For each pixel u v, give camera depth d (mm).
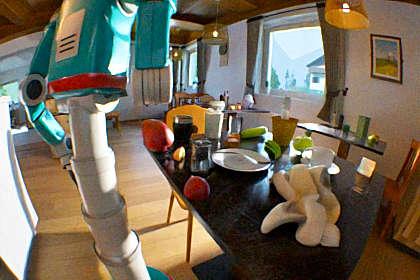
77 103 277
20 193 642
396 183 996
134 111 4802
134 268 446
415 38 659
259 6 2335
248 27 2542
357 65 1405
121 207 408
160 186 1762
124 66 328
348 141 1051
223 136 861
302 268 197
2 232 323
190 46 4625
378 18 965
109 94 320
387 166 1271
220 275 848
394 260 676
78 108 283
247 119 3123
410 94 931
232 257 235
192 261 949
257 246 245
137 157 2424
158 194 1621
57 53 223
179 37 4746
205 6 2721
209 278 824
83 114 292
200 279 816
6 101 494
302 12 1784
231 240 257
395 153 1179
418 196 649
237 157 589
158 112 5129
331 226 234
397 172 1161
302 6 1747
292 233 270
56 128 355
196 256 991
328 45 1549
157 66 288
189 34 4541
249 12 2552
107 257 392
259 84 2895
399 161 1139
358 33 1261
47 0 1255
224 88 3565
